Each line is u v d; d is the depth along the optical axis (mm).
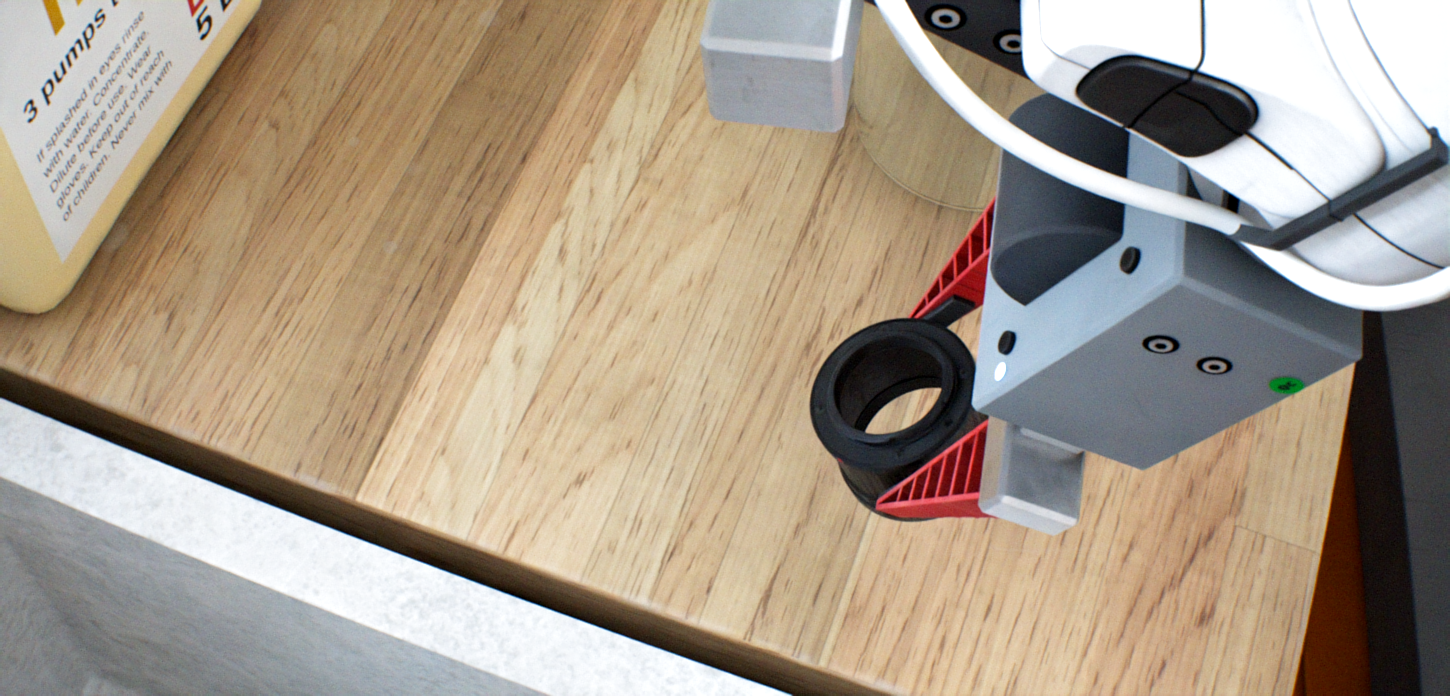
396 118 675
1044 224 381
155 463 594
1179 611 586
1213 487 611
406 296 634
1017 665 573
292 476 596
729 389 621
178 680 735
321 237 645
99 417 617
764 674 592
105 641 729
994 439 437
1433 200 301
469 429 608
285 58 688
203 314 626
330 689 653
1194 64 298
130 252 638
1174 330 368
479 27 700
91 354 615
